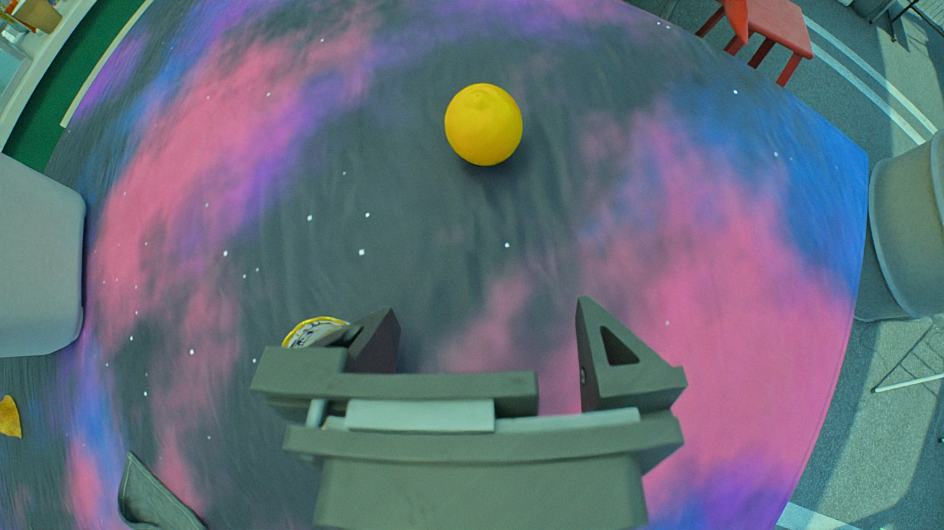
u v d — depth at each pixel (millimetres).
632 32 336
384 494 74
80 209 336
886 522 763
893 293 717
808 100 1159
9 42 406
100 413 298
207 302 312
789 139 301
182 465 281
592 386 119
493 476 75
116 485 278
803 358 259
